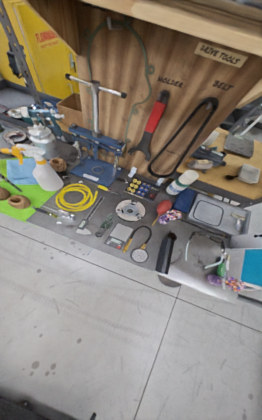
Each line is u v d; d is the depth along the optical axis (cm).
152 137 51.2
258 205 182.6
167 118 43.2
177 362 105.8
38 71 125.5
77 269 125.0
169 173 65.4
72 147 77.5
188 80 33.5
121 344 106.4
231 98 33.6
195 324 117.6
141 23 28.2
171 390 98.9
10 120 86.3
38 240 131.7
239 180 75.0
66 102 72.5
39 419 79.4
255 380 106.6
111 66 36.5
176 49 29.7
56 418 87.4
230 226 67.1
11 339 100.4
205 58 29.4
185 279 54.5
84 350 102.5
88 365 99.4
